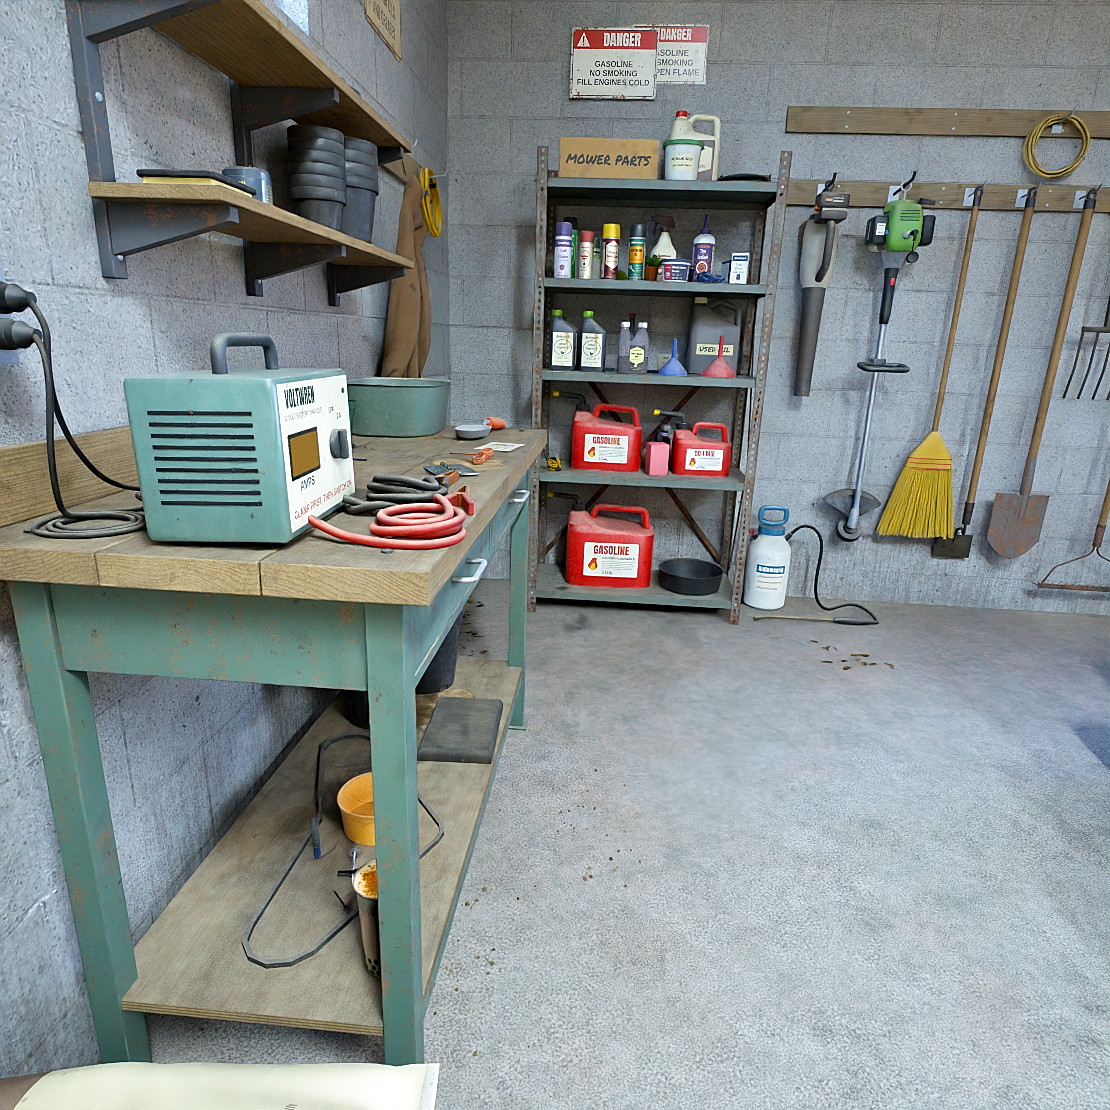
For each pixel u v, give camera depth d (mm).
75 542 815
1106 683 2628
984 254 2953
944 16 2735
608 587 3148
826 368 3126
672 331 3132
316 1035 1204
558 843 1686
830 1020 1266
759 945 1419
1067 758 2125
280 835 1377
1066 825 1819
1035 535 3165
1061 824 1822
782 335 3102
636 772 1976
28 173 919
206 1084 653
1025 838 1764
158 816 1272
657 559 3431
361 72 2014
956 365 3082
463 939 1407
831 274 2909
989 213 2910
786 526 3336
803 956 1397
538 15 2837
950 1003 1308
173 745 1304
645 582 3149
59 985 1057
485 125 2961
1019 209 2879
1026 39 2735
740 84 2850
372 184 1593
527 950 1387
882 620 3164
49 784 926
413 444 1640
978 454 3062
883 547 3328
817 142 2886
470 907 1487
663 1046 1208
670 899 1528
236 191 1018
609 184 2615
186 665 870
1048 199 2862
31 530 840
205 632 855
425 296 2315
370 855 1333
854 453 3219
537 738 2126
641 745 2109
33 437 951
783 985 1332
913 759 2089
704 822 1779
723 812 1820
